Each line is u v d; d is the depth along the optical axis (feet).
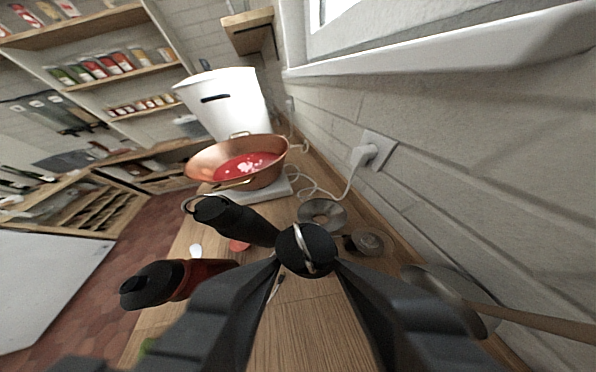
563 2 0.334
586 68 0.225
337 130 1.116
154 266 0.561
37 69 3.092
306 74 1.026
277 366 0.656
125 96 4.165
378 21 0.705
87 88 3.607
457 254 0.538
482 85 0.332
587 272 0.288
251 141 1.621
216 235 1.298
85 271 3.972
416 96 0.477
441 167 0.482
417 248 0.733
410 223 0.716
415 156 0.559
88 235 4.505
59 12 2.818
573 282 0.309
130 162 5.601
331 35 1.080
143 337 0.829
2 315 2.795
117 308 3.318
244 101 1.646
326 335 0.702
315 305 0.796
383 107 0.621
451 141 0.429
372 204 1.008
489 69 0.249
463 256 0.519
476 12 0.454
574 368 0.353
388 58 0.410
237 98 1.582
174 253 1.233
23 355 2.956
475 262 0.487
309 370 0.631
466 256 0.509
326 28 1.107
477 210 0.428
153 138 5.440
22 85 3.611
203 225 1.424
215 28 3.334
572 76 0.236
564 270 0.315
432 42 0.306
